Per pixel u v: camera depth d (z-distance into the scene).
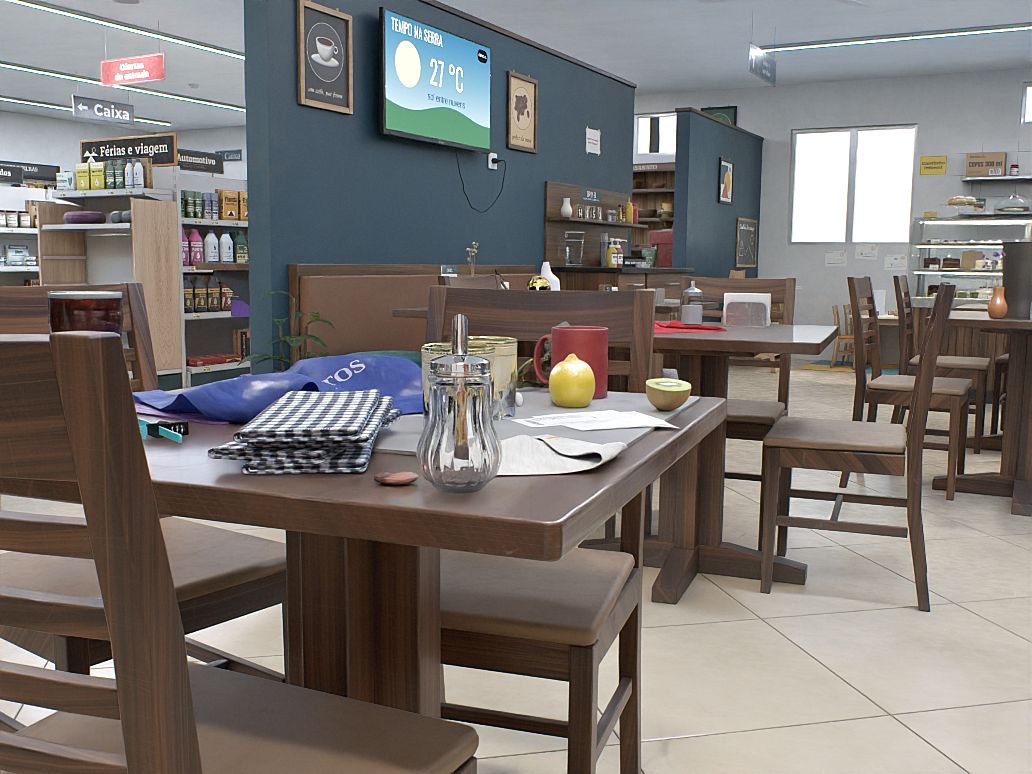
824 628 2.637
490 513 0.782
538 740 2.002
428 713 1.261
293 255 4.213
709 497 3.067
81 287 1.824
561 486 0.879
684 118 8.309
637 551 1.706
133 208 5.962
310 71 4.209
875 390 4.199
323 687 1.206
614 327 1.741
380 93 4.552
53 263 6.506
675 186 8.409
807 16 7.260
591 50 8.529
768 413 3.312
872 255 9.795
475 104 5.230
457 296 1.830
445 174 5.172
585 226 6.631
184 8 7.208
